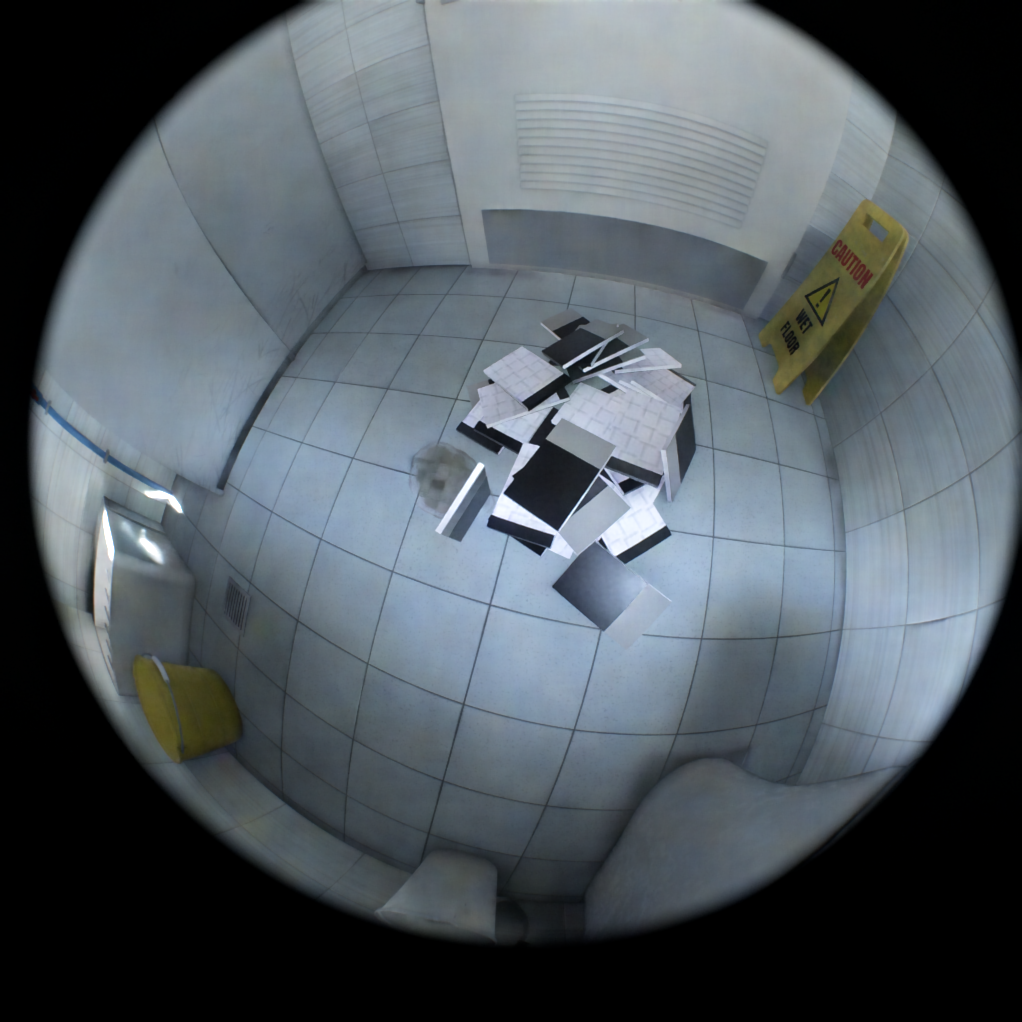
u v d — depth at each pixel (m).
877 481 0.365
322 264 0.746
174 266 0.251
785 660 0.352
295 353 0.790
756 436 0.580
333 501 0.560
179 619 0.345
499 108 0.400
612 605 0.422
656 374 0.618
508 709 0.379
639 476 0.451
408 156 0.556
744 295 0.700
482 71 0.298
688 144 0.380
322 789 0.241
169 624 0.301
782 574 0.437
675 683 0.377
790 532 0.473
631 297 0.806
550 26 0.163
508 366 0.626
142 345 0.238
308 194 0.547
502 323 0.767
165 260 0.217
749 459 0.556
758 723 0.298
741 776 0.185
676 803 0.194
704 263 0.667
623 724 0.352
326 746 0.310
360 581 0.485
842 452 0.507
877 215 0.170
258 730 0.286
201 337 0.412
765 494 0.517
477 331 0.757
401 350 0.746
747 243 0.552
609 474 0.494
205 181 0.199
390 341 0.768
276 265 0.571
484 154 0.529
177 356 0.353
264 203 0.420
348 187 0.641
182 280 0.293
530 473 0.475
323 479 0.584
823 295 0.425
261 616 0.435
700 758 0.288
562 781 0.302
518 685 0.399
